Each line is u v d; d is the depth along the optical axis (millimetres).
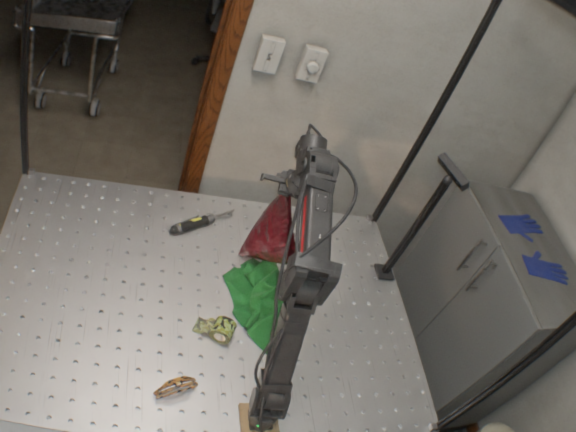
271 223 1282
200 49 3923
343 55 1463
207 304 1257
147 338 1125
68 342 1039
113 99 3039
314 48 1407
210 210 1512
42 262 1169
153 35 3889
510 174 1970
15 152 2412
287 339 934
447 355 1691
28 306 1063
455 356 1645
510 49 1495
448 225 1810
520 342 1343
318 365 1223
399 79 1553
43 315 1063
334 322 1344
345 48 1445
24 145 1287
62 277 1160
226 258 1392
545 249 1604
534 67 1559
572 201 1659
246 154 1708
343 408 1147
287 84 1519
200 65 3711
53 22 2153
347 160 1793
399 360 1312
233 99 1533
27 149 1308
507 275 1455
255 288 1317
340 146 1739
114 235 1318
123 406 976
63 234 1258
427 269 1909
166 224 1412
